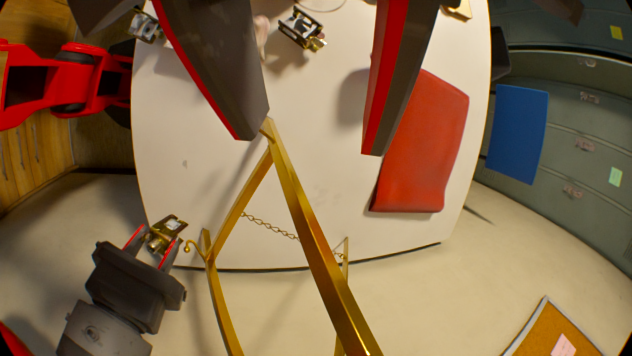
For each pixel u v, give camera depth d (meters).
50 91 0.132
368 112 0.053
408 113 0.339
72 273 0.184
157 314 0.116
